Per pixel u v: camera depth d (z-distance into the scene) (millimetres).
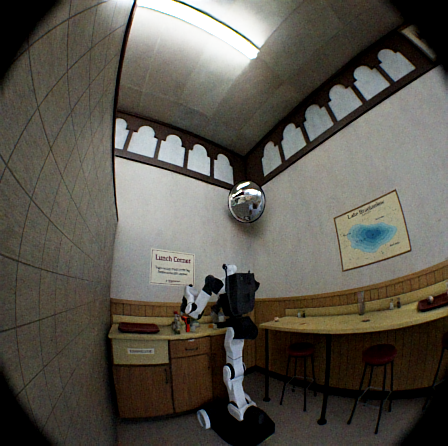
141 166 2142
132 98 1973
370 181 1289
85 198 516
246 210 2456
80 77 209
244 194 2460
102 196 817
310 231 1943
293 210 2224
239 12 1069
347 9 667
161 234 2086
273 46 1437
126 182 1964
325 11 825
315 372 1437
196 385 1309
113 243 1631
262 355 2223
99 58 248
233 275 1309
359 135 1386
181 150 2610
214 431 951
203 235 2438
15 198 113
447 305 290
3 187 79
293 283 2047
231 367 1170
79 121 298
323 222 1792
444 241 520
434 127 520
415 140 767
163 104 2201
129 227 1863
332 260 1623
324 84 1745
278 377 1866
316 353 1512
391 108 961
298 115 2227
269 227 2597
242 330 1158
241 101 2266
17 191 116
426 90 474
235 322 1241
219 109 2400
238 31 1294
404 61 596
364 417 585
